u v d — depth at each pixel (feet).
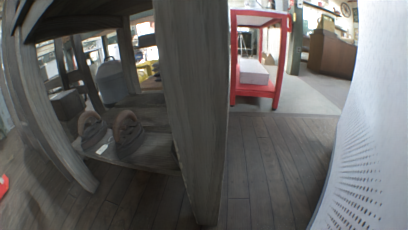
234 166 1.983
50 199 1.119
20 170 1.261
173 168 1.147
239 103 3.733
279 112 3.231
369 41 0.584
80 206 1.242
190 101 0.483
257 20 3.573
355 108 1.005
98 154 1.268
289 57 6.218
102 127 1.559
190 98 0.477
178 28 0.358
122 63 2.469
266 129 2.688
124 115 1.250
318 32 6.748
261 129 2.701
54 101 1.446
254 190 1.599
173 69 0.429
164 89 0.470
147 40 3.085
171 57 0.408
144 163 1.194
